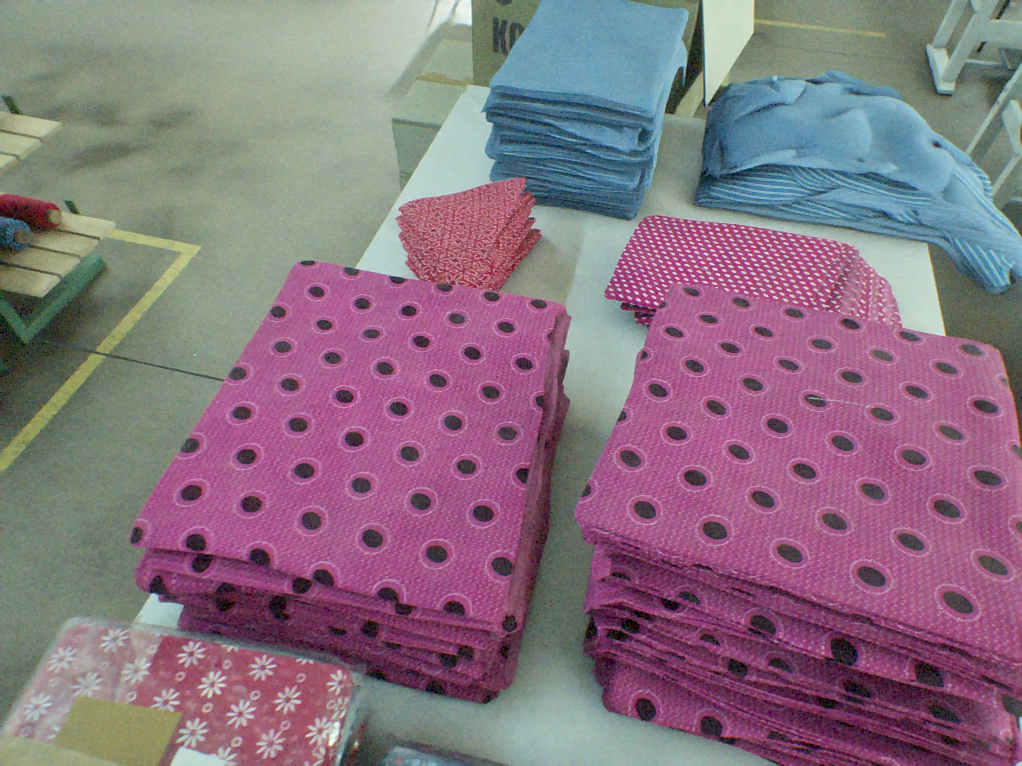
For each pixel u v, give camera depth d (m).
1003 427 0.661
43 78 3.400
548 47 1.193
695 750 0.696
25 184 2.852
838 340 0.756
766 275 1.014
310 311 0.808
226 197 2.838
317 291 0.830
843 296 0.995
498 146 1.191
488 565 0.619
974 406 0.681
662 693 0.662
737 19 1.617
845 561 0.556
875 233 1.243
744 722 0.643
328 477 0.669
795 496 0.605
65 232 2.341
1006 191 2.580
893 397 0.689
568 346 1.048
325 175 2.957
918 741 0.602
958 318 2.476
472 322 0.807
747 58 3.738
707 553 0.564
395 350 0.767
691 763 0.689
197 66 3.531
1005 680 0.515
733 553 0.563
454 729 0.703
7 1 3.919
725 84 3.551
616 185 1.183
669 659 0.643
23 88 3.334
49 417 2.106
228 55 3.616
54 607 1.736
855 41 3.884
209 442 0.685
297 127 3.194
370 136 3.163
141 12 3.899
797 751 0.657
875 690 0.575
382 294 0.830
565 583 0.804
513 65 1.151
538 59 1.162
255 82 3.447
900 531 0.582
